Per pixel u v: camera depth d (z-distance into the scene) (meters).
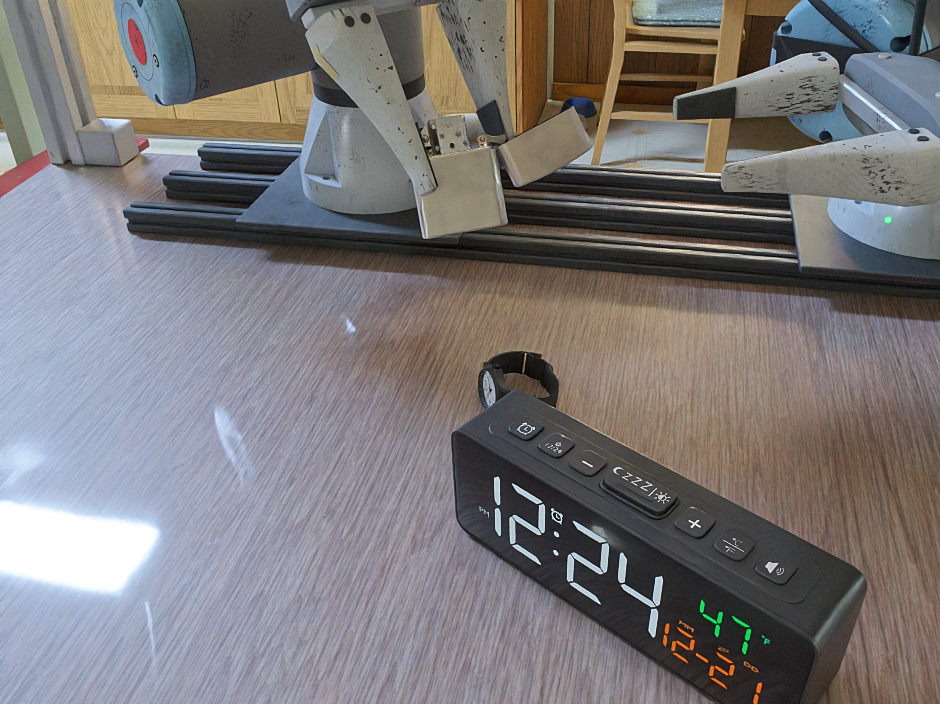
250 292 0.656
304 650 0.396
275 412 0.538
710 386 0.546
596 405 0.535
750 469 0.484
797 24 0.492
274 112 3.029
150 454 0.509
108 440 0.521
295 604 0.418
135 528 0.461
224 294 0.655
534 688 0.377
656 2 2.766
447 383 0.557
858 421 0.515
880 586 0.415
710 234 0.701
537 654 0.391
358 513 0.466
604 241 0.665
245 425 0.529
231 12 0.567
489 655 0.391
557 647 0.394
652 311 0.619
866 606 0.406
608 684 0.377
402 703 0.373
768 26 3.138
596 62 3.337
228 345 0.600
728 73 2.065
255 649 0.397
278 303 0.642
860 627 0.396
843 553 0.433
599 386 0.550
